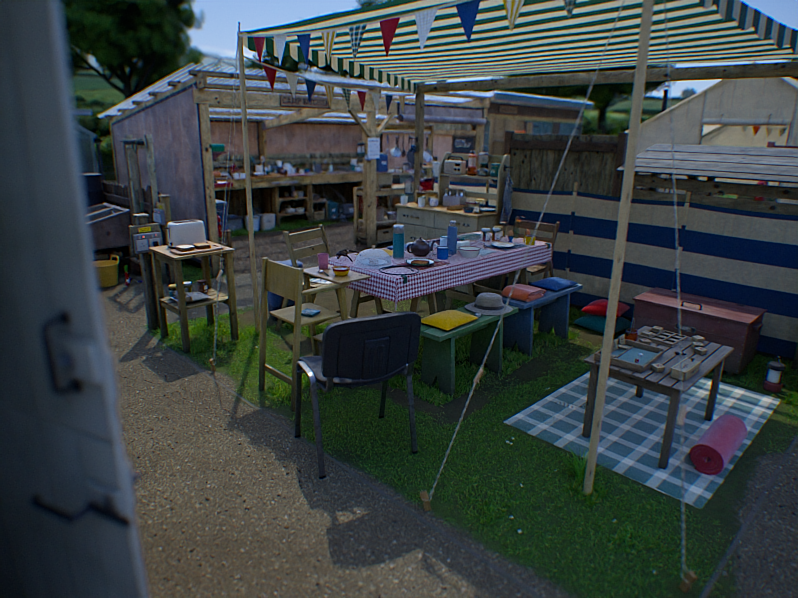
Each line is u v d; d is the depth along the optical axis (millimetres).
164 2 31476
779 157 4270
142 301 5350
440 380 3514
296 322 3144
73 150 831
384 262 3641
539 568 2092
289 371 3823
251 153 9519
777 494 2531
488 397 3484
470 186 5921
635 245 4771
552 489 2573
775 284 4006
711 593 1967
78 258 880
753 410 3330
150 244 4330
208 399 3399
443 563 2114
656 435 3044
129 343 4277
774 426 3148
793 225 3850
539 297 4055
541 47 3599
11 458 1140
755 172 4056
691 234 4383
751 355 3978
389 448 2900
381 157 7808
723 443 2677
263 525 2306
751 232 4051
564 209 5146
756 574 2053
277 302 4795
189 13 31925
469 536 2262
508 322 4183
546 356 4148
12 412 1087
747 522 2342
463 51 3883
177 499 2458
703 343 3147
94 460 1011
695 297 4237
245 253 7556
